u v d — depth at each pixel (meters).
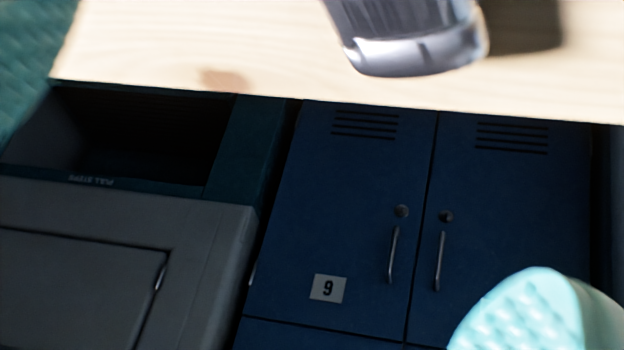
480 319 0.095
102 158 1.818
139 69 0.224
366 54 0.167
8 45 0.069
